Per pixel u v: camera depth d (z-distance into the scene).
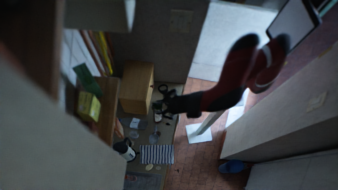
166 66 0.805
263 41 1.182
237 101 0.373
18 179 0.122
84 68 0.457
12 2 0.213
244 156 1.529
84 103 0.474
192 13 0.543
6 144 0.107
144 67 0.762
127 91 0.784
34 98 0.123
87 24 0.387
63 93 0.480
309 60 1.627
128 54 0.754
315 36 1.589
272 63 0.493
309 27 0.528
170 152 0.987
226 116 1.760
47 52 0.231
